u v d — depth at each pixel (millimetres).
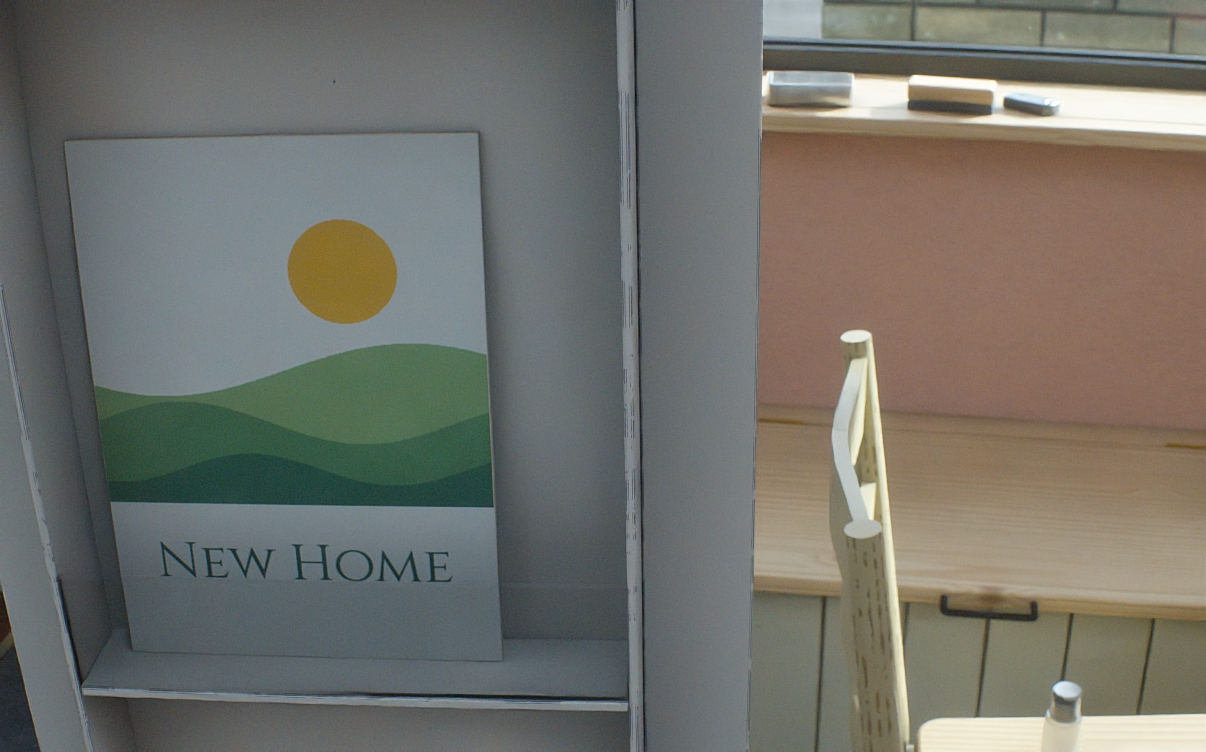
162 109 468
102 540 531
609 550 522
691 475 510
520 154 469
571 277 484
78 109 469
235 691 511
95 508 526
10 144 459
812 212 2113
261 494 508
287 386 495
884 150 2060
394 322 485
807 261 2142
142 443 504
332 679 517
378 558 514
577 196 473
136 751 566
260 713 557
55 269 491
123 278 485
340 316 486
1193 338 2082
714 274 481
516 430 506
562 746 556
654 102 461
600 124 464
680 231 476
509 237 480
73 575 510
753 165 467
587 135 466
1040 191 2042
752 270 480
